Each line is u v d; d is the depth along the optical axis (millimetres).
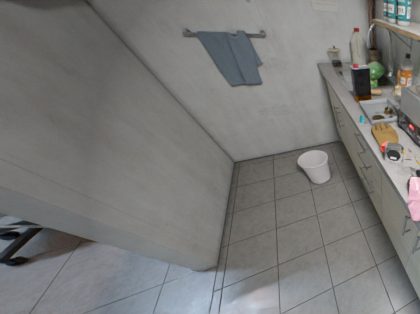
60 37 788
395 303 1137
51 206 609
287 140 1987
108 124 856
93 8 975
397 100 1123
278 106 1714
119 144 873
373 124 919
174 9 1091
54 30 775
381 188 1027
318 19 1419
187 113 1430
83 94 799
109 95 904
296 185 1743
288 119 1838
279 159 1981
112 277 1114
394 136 832
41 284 1063
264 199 1602
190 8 1115
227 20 1214
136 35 1093
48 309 990
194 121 1481
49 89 697
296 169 1894
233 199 1576
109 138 840
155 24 1097
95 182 737
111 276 1118
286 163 1946
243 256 1259
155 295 1070
